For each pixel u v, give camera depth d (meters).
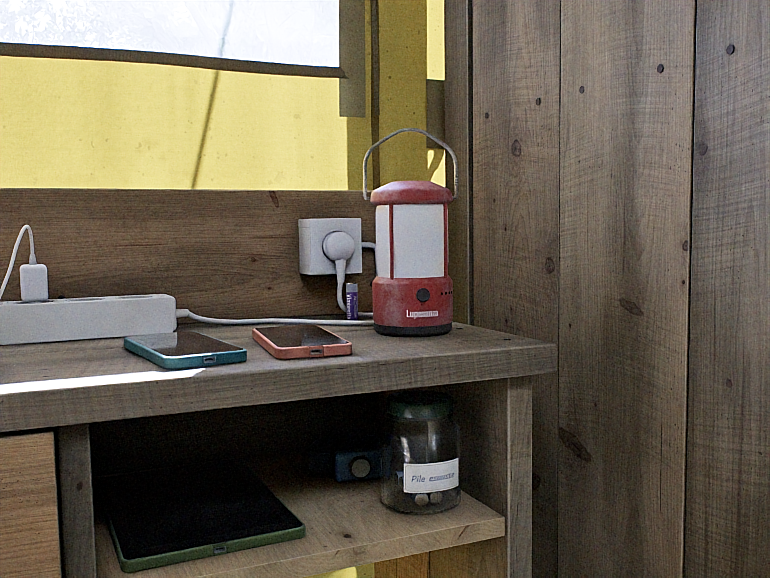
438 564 0.922
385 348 0.739
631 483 0.812
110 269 0.915
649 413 0.783
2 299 0.871
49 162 0.958
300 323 0.935
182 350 0.674
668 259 0.748
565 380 0.909
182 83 1.015
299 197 1.004
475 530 0.762
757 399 0.661
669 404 0.756
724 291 0.688
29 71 0.941
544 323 0.944
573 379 0.895
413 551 0.735
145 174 1.007
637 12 0.770
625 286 0.806
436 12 1.160
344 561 0.706
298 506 0.814
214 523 0.740
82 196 0.897
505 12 0.989
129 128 0.996
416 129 0.831
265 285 0.994
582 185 0.862
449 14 1.111
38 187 0.955
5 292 0.872
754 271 0.657
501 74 1.005
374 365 0.676
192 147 1.027
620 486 0.829
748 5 0.650
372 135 1.130
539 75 0.928
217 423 0.983
